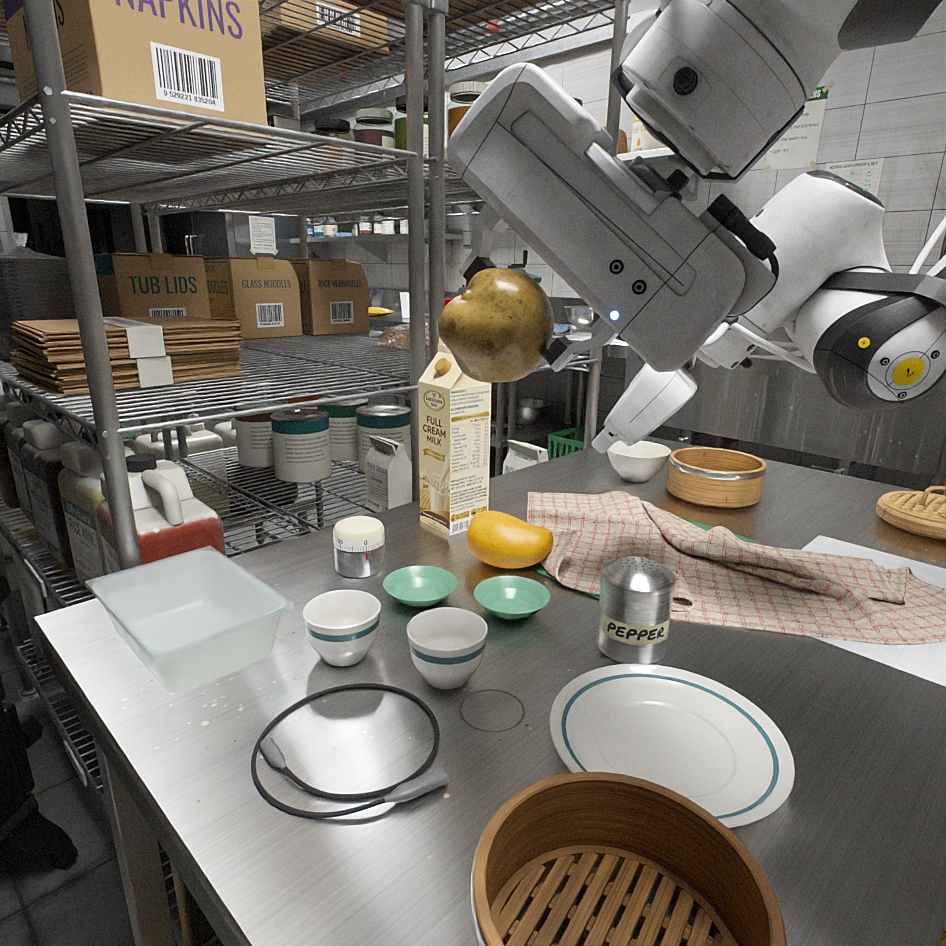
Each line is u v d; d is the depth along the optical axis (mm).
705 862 362
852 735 517
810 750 500
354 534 752
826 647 640
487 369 416
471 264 418
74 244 657
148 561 853
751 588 751
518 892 370
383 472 1466
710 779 465
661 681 563
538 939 344
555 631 661
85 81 758
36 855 1310
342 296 1784
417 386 1030
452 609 599
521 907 361
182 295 1417
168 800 445
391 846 412
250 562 807
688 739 505
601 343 396
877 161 2513
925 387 518
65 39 767
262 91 863
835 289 563
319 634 570
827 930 363
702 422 2539
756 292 360
